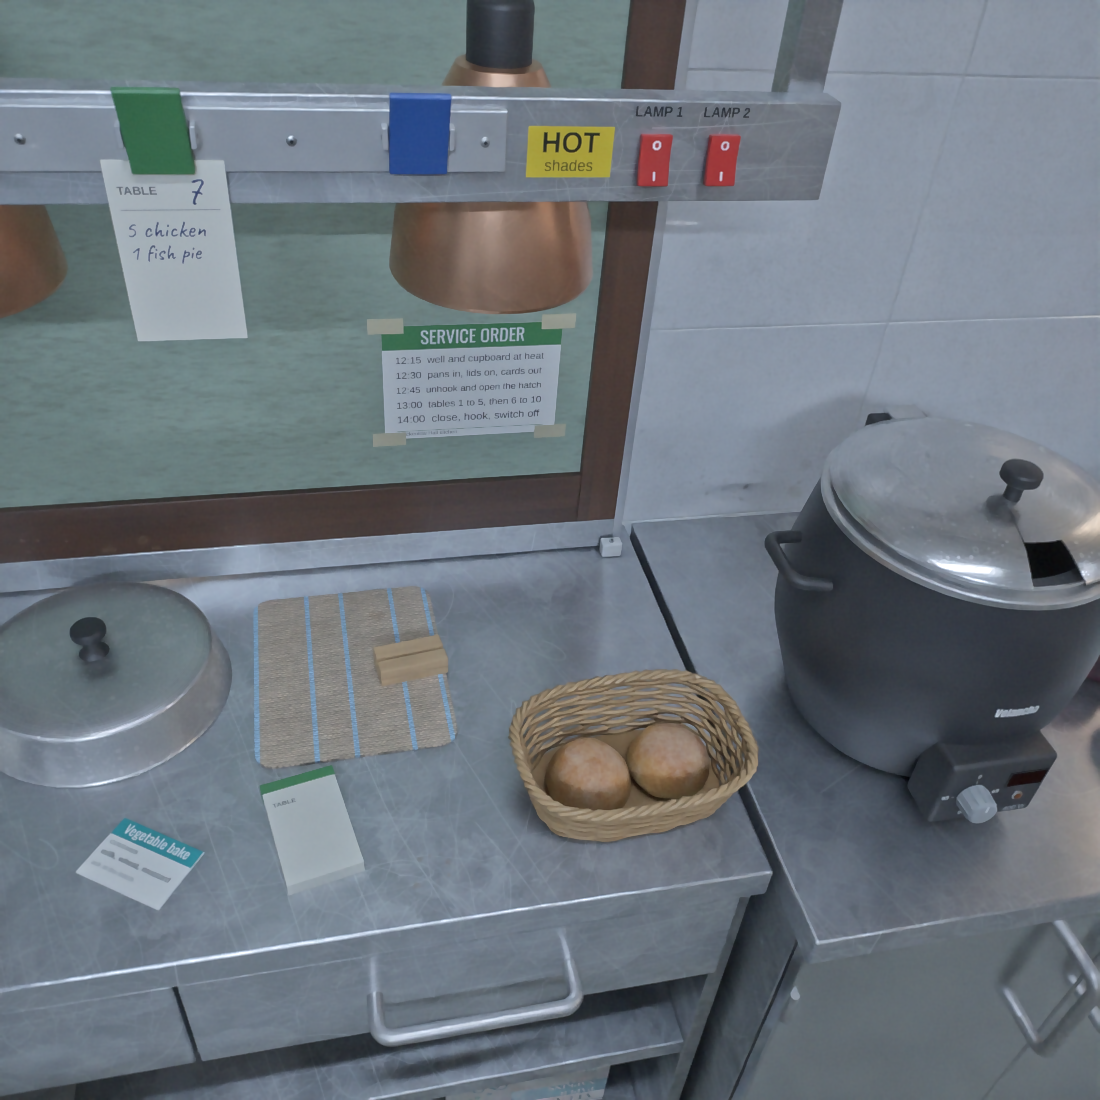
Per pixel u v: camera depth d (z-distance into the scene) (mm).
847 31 1066
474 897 956
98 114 605
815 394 1364
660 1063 1385
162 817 1000
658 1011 1294
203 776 1042
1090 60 1143
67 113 601
